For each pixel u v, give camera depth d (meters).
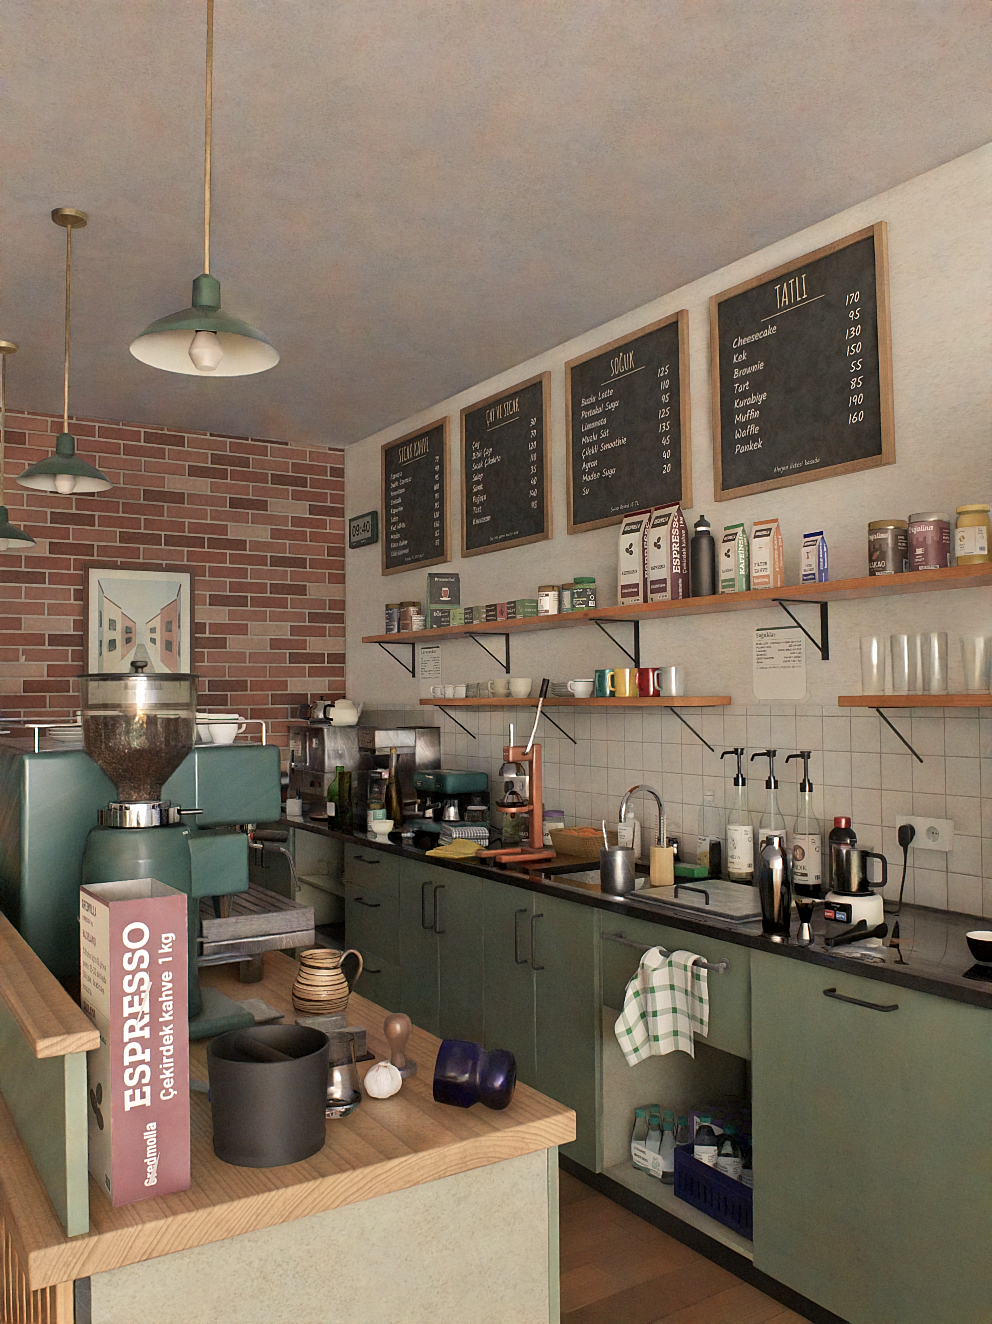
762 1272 2.535
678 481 3.578
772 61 2.285
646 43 2.220
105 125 2.513
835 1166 2.272
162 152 2.649
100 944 1.158
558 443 4.193
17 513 4.971
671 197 2.934
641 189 2.886
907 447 2.834
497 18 2.133
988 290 2.631
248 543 5.585
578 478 4.052
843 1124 2.257
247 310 3.768
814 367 3.085
